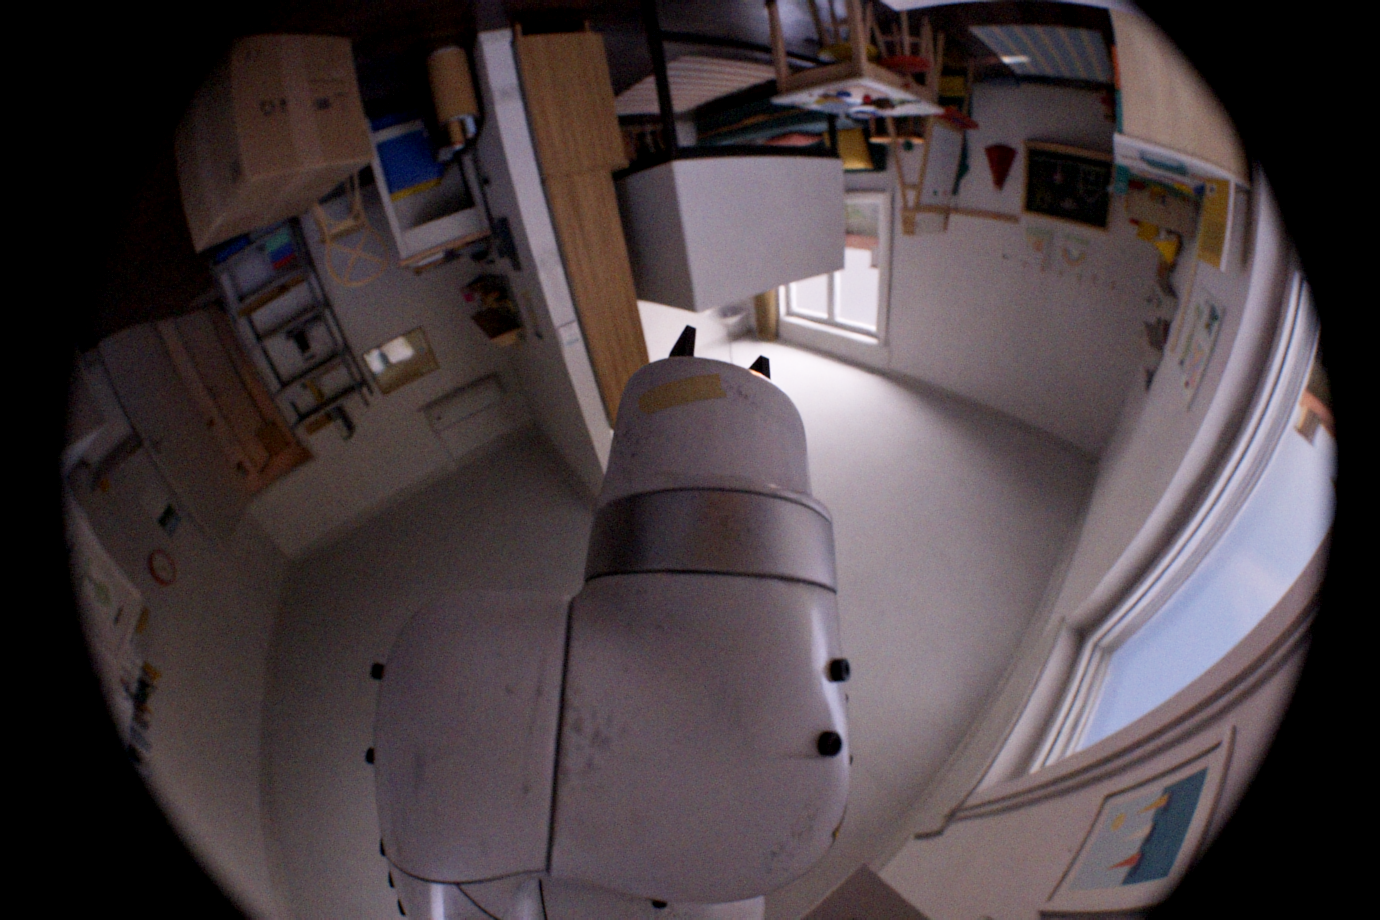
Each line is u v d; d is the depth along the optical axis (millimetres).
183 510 1543
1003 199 2215
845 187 3322
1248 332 370
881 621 1965
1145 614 894
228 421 2506
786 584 85
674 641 77
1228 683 172
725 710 69
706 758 63
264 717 1536
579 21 1030
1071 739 846
